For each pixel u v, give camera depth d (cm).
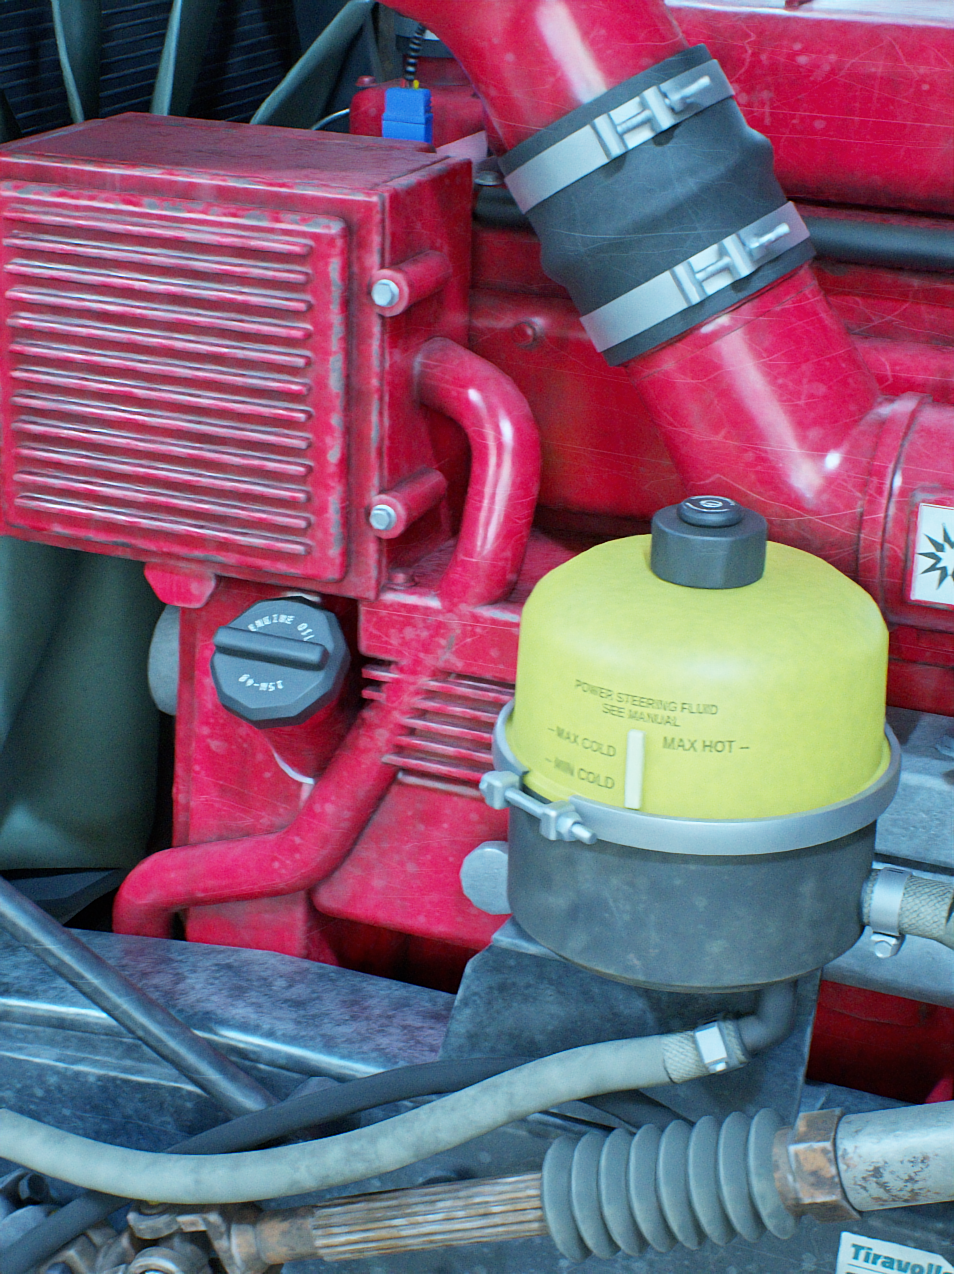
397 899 139.7
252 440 128.5
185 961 142.0
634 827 106.4
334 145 136.0
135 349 130.5
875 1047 147.1
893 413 117.6
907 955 130.1
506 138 119.7
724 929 108.4
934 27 130.1
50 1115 139.6
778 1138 112.4
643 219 115.2
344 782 136.2
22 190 130.2
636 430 135.7
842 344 119.2
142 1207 126.8
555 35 115.3
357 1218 121.9
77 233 129.6
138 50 191.3
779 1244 124.0
